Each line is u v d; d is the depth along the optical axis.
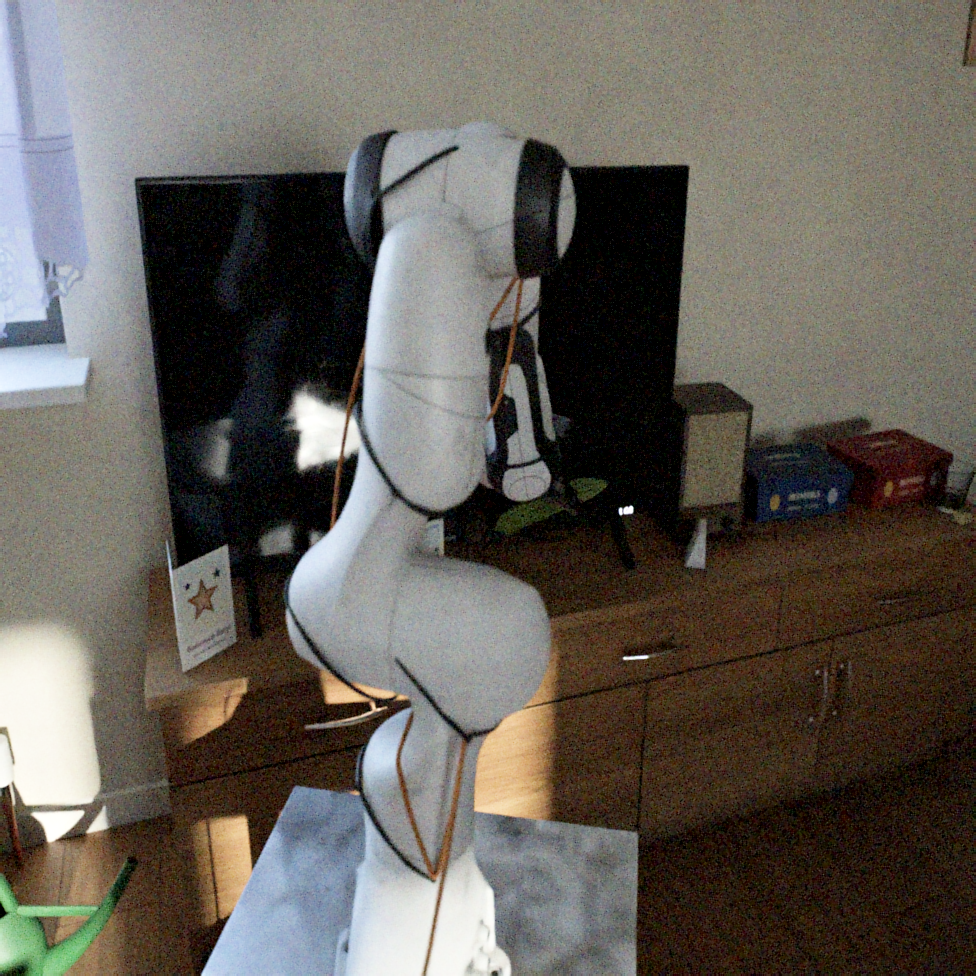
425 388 0.728
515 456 1.106
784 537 1.857
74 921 1.700
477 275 0.740
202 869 1.498
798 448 2.048
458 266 0.725
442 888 0.702
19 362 1.597
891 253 2.172
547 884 1.034
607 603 1.617
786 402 2.198
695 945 1.674
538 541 1.827
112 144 1.538
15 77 1.311
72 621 1.761
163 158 1.571
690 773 1.820
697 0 1.815
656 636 1.682
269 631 1.522
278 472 1.522
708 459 1.792
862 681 1.914
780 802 2.000
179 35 1.523
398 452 0.740
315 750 1.504
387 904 0.852
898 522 1.927
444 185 0.780
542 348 1.620
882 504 1.991
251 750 1.463
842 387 2.244
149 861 1.833
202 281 1.388
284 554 1.569
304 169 1.657
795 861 1.857
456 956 0.844
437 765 0.799
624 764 1.751
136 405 1.681
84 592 1.752
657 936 1.691
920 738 2.039
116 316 1.623
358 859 1.063
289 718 1.469
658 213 1.618
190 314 1.397
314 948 0.954
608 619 1.612
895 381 2.297
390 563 0.782
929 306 2.262
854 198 2.088
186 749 1.422
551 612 1.587
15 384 1.486
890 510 1.980
